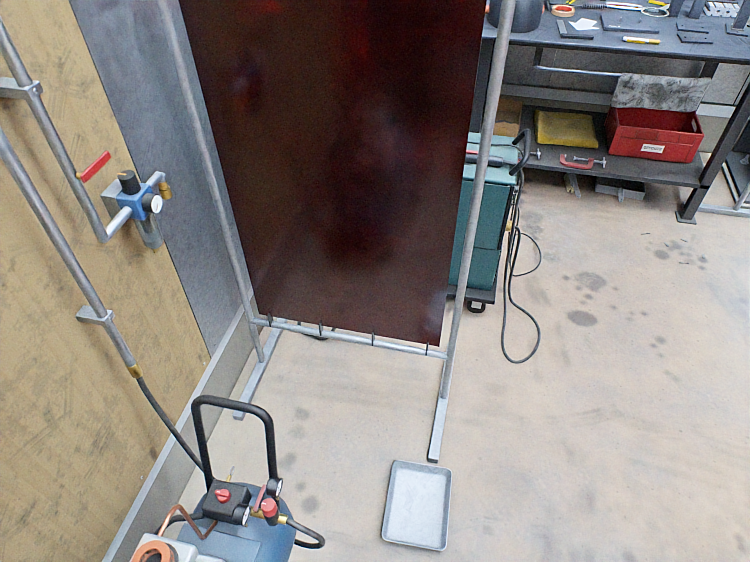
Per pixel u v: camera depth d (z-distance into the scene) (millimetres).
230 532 1265
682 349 2134
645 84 2191
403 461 1770
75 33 962
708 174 2490
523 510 1695
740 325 2218
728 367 2072
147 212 1114
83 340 1114
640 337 2177
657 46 2121
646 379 2036
